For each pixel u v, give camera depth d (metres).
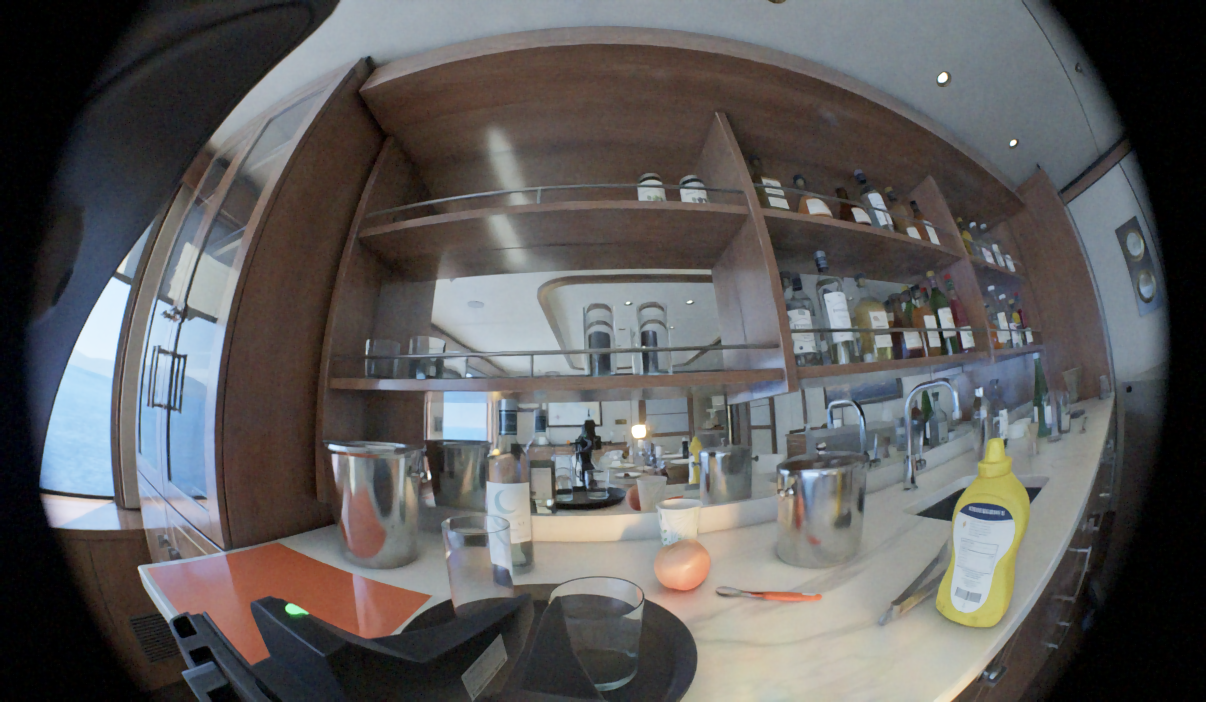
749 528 0.600
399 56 0.581
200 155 0.469
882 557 0.303
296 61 0.435
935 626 0.116
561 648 0.055
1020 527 0.079
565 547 0.585
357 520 0.378
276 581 0.227
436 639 0.051
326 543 0.413
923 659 0.089
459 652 0.050
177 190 0.437
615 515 0.632
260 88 0.443
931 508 0.435
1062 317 0.427
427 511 0.629
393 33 0.499
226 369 0.321
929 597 0.163
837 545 0.343
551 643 0.057
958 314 0.664
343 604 0.248
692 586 0.363
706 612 0.307
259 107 0.508
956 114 0.504
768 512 0.624
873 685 0.097
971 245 0.740
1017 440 0.441
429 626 0.250
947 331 0.641
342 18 0.382
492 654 0.060
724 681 0.175
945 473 0.528
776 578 0.356
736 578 0.386
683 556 0.374
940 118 0.568
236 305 0.343
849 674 0.125
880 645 0.140
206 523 0.235
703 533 0.616
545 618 0.072
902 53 0.416
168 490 0.235
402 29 0.497
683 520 0.472
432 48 0.589
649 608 0.314
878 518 0.449
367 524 0.384
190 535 0.220
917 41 0.342
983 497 0.131
